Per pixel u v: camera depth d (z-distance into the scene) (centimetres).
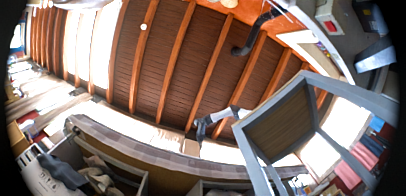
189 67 208.0
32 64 135.7
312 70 204.9
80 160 54.6
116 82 216.5
